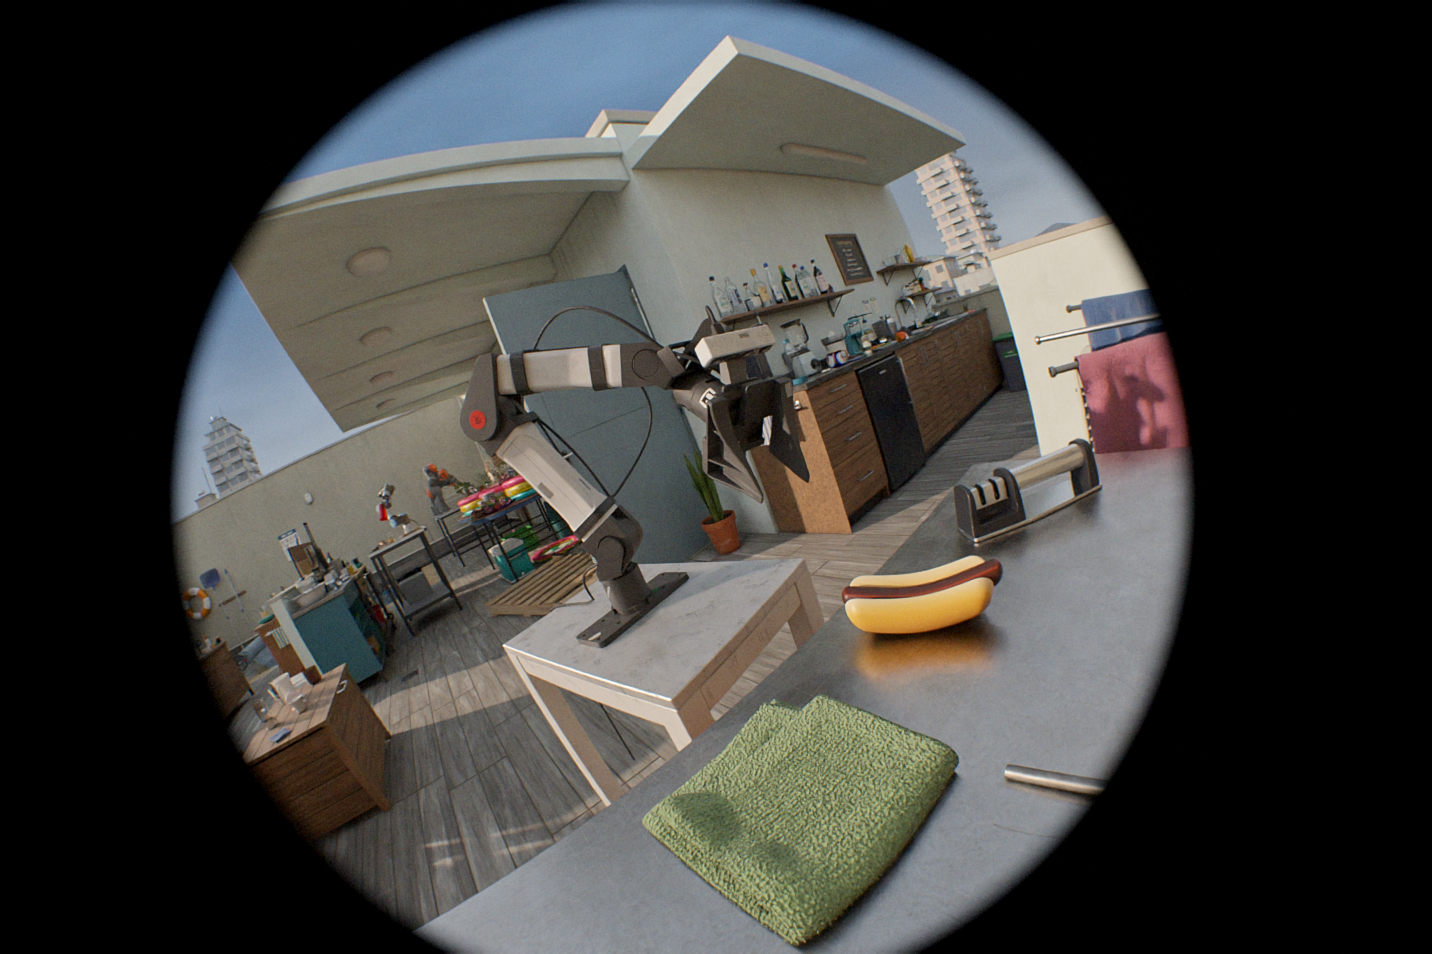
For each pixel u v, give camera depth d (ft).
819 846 0.682
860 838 0.662
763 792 0.865
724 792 0.897
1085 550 1.174
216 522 20.478
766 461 9.455
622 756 4.952
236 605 20.932
